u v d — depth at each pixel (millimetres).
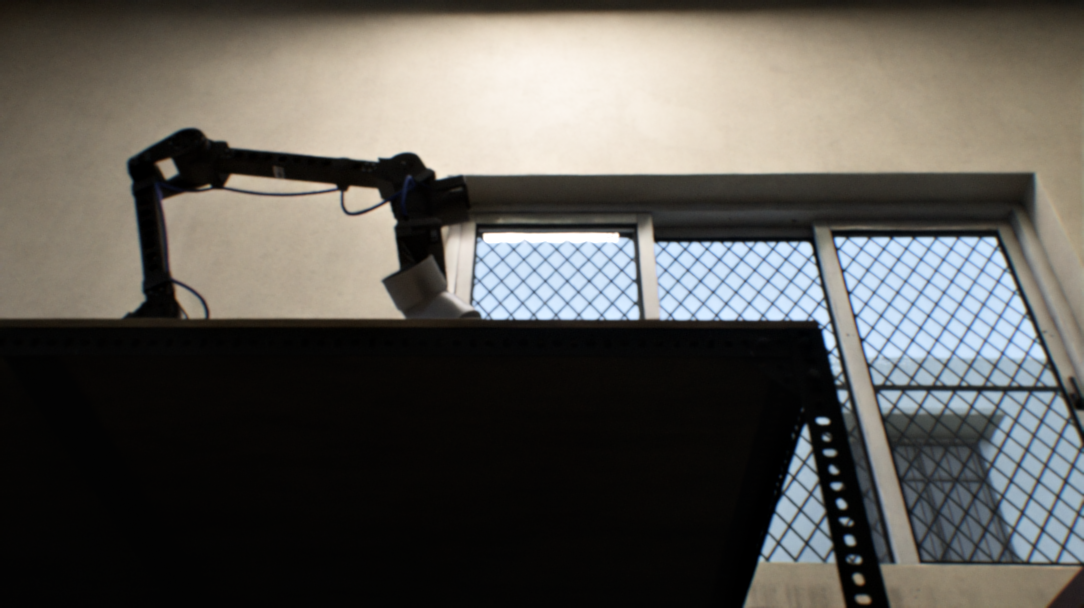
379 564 1550
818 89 2925
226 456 1317
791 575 1906
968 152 2721
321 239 2548
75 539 1503
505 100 2926
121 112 2920
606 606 1649
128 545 1514
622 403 1208
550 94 2941
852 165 2696
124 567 1572
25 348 1096
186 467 1340
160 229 1553
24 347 1097
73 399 1215
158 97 2966
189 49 3131
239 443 1292
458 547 1503
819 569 1913
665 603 1635
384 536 1480
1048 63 2985
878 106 2865
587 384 1180
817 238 2706
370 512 1426
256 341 1126
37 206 2654
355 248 2523
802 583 1895
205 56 3103
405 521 1444
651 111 2875
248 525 1461
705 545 1480
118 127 2873
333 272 2468
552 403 1211
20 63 3098
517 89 2960
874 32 3114
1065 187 2619
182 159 1640
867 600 1870
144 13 3275
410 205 1494
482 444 1285
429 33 3167
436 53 3093
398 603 1657
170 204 2648
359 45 3129
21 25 3241
